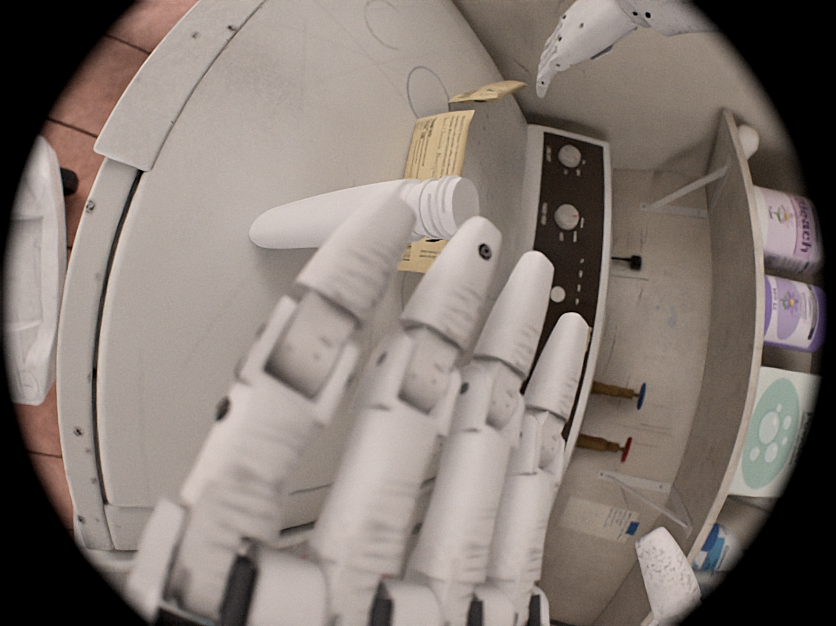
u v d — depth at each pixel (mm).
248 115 153
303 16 155
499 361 65
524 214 535
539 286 73
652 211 599
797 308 207
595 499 551
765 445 222
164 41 89
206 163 140
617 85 410
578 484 587
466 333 58
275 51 151
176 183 129
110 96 457
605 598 429
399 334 56
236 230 165
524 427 69
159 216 125
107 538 89
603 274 492
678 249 551
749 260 284
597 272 494
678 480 423
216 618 142
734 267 350
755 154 329
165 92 104
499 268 477
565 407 70
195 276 149
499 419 62
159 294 132
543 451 65
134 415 120
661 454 489
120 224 117
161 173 120
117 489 103
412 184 116
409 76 259
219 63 124
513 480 61
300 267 207
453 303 58
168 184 125
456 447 56
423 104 283
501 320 69
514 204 503
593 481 568
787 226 225
